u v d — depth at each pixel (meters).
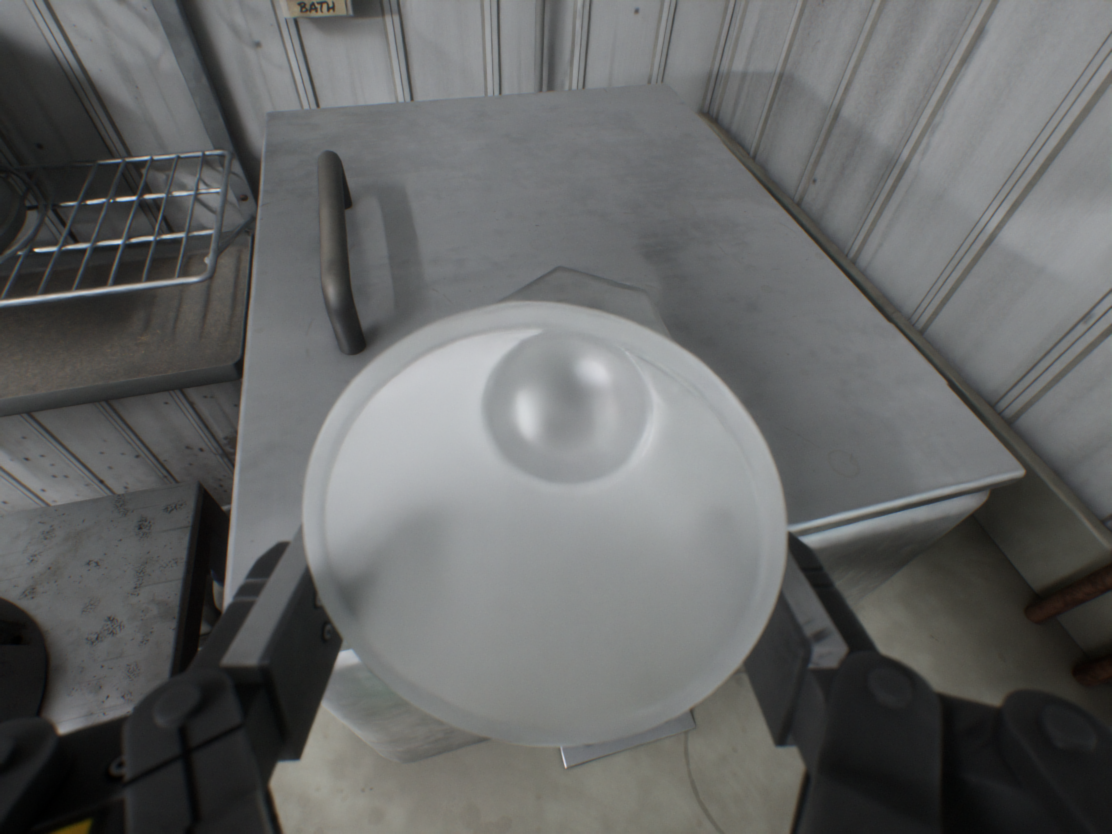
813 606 0.088
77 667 0.498
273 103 0.727
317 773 0.393
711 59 0.830
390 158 0.432
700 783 0.398
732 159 0.452
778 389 0.299
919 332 0.585
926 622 0.476
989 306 0.512
